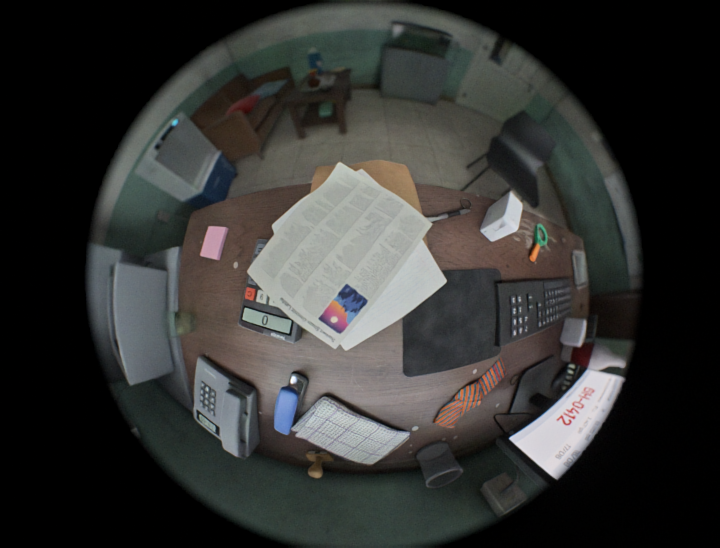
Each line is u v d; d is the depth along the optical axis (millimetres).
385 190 274
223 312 269
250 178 1107
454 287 273
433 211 292
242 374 255
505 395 247
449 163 1124
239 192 1092
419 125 1184
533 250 275
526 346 261
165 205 606
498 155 637
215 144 702
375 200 274
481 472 143
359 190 283
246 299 252
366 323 266
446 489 131
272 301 249
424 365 258
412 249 262
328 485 177
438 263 281
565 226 1100
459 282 274
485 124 1253
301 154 1127
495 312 267
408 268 264
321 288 259
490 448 215
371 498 141
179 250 313
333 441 227
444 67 630
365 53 697
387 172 294
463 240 287
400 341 267
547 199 1133
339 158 1116
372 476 216
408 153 1127
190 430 164
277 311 250
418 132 1168
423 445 237
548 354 255
